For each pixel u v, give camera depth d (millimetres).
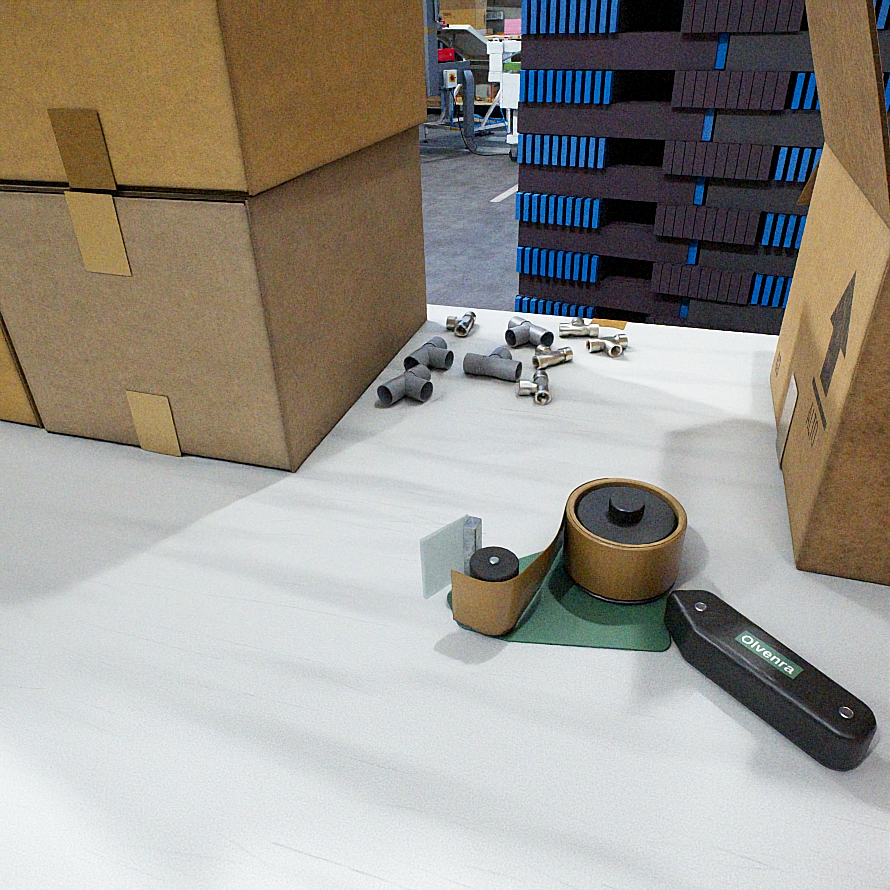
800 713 410
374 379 851
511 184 5661
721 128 1273
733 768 413
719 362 868
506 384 835
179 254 594
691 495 639
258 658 493
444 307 1053
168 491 669
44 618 532
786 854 371
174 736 442
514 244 4262
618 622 509
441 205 5139
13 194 615
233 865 374
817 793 399
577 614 517
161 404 689
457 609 500
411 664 485
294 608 533
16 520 637
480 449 716
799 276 713
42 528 626
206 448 703
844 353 490
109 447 740
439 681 472
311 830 389
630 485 563
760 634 454
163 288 617
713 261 1402
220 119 523
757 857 370
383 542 596
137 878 370
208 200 972
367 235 775
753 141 1259
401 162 839
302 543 598
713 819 388
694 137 1300
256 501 651
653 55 1270
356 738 437
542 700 457
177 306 623
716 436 723
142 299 631
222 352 634
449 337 958
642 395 802
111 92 541
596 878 363
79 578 569
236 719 451
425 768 419
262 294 592
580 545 517
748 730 434
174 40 504
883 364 454
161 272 609
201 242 582
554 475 673
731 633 456
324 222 677
